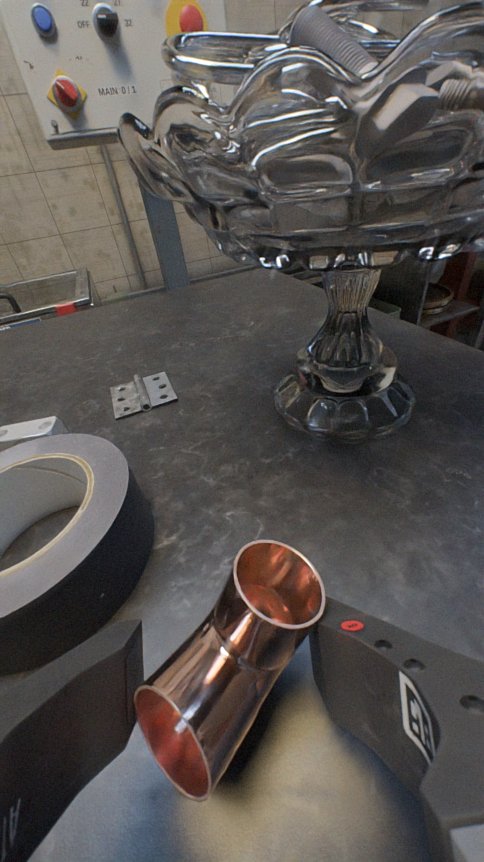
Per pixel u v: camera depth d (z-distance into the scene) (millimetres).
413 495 204
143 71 586
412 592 160
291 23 124
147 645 156
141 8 545
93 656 89
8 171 1140
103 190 1268
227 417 291
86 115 588
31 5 500
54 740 72
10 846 59
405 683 68
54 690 75
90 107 584
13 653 141
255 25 1182
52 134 585
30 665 151
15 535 213
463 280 1359
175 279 850
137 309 571
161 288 1502
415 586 162
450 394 279
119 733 87
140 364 397
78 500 226
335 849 103
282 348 385
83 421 313
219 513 211
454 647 141
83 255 1356
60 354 452
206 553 190
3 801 59
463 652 139
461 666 68
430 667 69
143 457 262
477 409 260
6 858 59
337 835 105
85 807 117
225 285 624
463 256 1318
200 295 592
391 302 1151
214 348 408
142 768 123
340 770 117
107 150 1210
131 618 166
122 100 595
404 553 176
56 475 210
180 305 560
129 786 120
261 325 448
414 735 66
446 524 186
